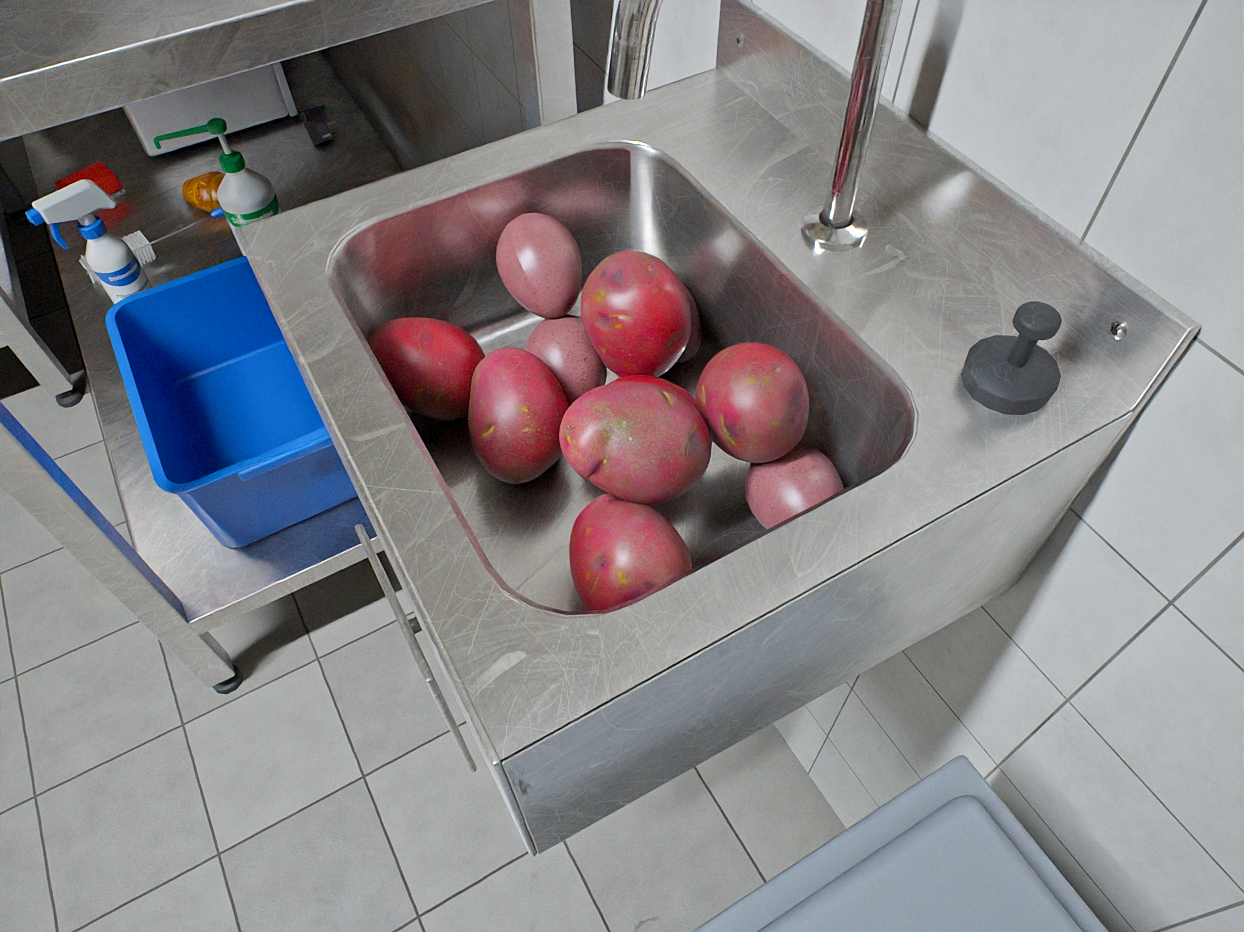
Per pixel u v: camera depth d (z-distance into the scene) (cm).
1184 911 60.7
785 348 56.6
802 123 60.2
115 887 111.9
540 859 112.9
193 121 169.0
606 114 63.4
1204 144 38.0
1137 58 39.0
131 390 113.6
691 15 68.3
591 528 50.2
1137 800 60.2
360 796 118.0
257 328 137.0
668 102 64.1
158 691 127.5
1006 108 46.2
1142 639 53.5
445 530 42.4
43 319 174.6
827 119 57.7
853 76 46.7
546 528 57.8
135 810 117.5
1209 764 52.9
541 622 39.4
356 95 199.1
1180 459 45.8
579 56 88.9
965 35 46.6
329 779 119.5
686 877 111.2
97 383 136.8
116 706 126.3
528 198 61.6
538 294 59.5
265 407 132.7
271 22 64.3
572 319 61.4
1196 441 44.5
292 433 129.5
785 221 55.8
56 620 134.7
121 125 179.4
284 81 172.2
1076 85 42.2
